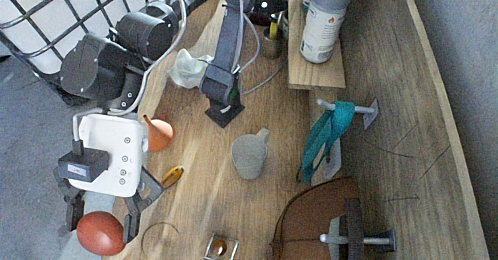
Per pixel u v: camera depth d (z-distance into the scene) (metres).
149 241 0.649
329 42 0.447
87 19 1.497
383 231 0.288
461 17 0.227
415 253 0.222
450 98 0.240
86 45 0.291
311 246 0.283
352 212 0.281
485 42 0.198
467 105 0.217
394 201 0.271
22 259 1.368
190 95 0.843
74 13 1.416
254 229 0.666
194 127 0.793
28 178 1.585
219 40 0.629
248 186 0.716
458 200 0.178
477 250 0.157
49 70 1.526
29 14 1.208
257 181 0.722
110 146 0.342
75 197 0.356
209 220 0.675
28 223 1.459
